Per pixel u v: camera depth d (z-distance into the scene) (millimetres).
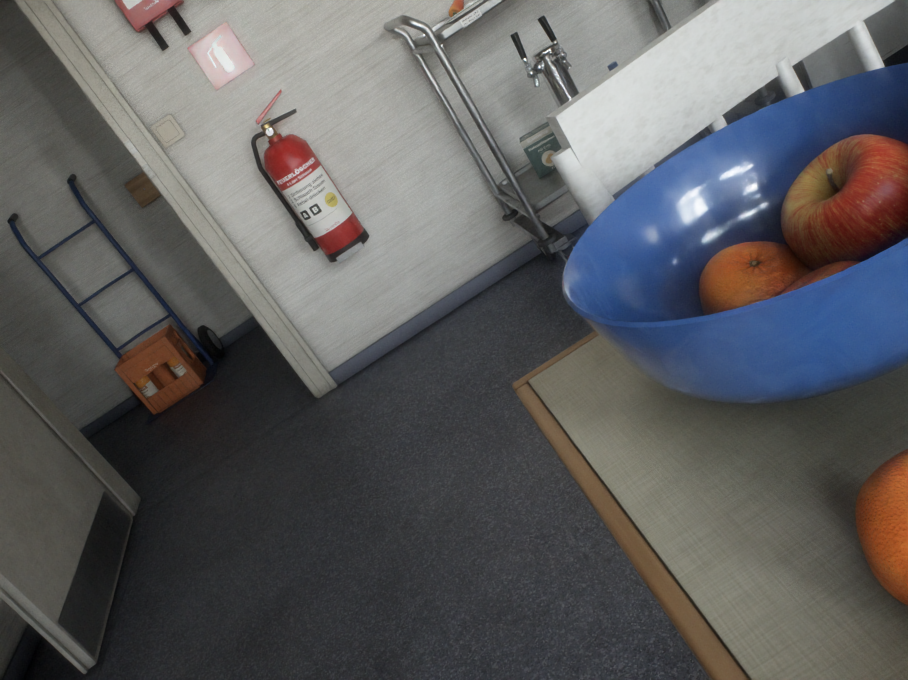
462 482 2002
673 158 513
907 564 272
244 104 2661
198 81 2615
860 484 354
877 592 308
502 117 2815
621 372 536
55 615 2227
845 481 360
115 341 4367
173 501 2985
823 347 334
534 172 2763
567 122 605
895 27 2465
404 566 1847
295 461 2671
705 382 375
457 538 1822
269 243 2825
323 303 2928
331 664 1703
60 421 2987
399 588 1789
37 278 4192
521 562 1635
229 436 3232
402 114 2755
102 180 4087
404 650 1612
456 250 2945
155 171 2669
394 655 1616
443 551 1811
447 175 2849
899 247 304
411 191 2847
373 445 2447
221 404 3645
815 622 312
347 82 2692
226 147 2696
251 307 2873
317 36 2630
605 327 388
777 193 507
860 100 462
